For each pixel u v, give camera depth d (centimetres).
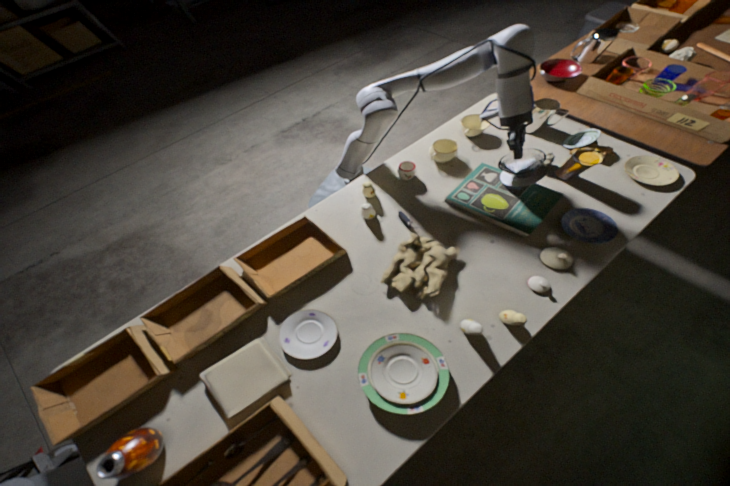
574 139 84.1
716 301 126.0
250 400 55.7
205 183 178.0
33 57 231.7
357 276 69.0
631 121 87.4
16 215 175.4
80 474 61.6
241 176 178.9
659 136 83.9
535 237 71.0
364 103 60.8
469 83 208.0
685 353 117.1
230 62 241.1
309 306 66.3
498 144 86.4
